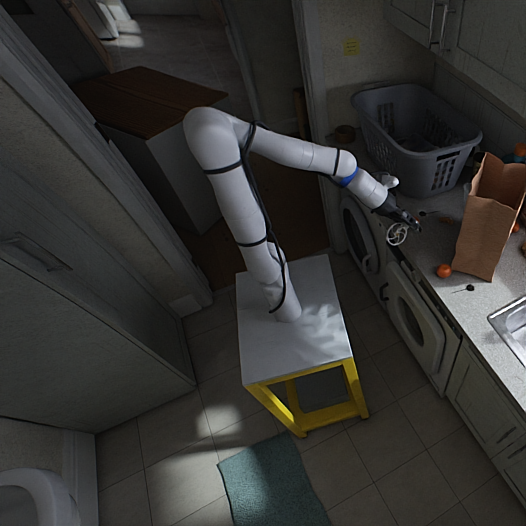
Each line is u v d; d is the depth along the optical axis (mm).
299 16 1244
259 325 1146
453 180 1522
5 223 868
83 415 1339
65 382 1178
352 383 1331
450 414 1865
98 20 3566
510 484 1528
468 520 1558
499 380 1083
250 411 1668
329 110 1597
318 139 1677
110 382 1301
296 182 2735
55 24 1781
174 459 1465
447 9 1050
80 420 1348
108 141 1235
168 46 3888
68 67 1901
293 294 1113
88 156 1124
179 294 1790
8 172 966
